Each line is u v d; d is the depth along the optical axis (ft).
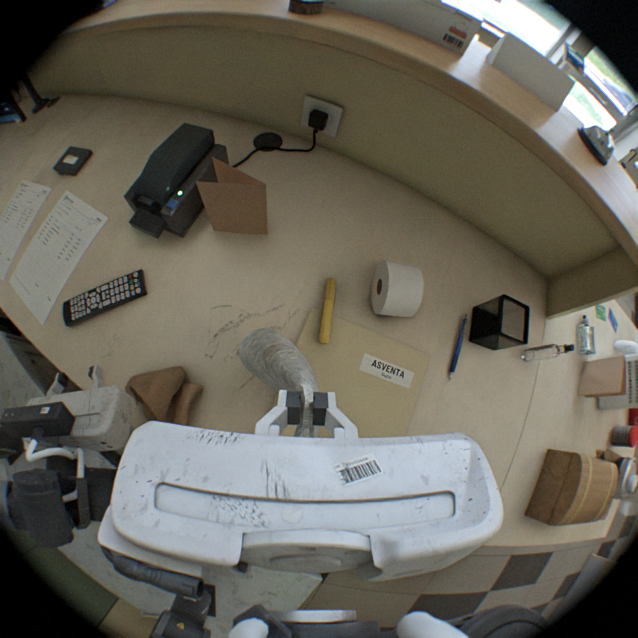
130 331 1.447
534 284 1.975
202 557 0.263
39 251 1.414
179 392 1.367
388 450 0.453
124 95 1.814
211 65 1.411
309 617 0.202
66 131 1.659
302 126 1.801
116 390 0.954
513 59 0.824
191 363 1.472
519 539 1.479
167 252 1.581
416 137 1.522
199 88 1.652
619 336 2.137
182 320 1.513
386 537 0.302
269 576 1.194
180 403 1.313
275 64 1.327
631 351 1.774
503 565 3.575
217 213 1.458
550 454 1.620
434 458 0.436
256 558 0.310
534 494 1.555
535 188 1.371
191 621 0.772
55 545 0.398
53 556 1.739
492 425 1.653
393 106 1.375
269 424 0.520
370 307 1.695
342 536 0.287
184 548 0.267
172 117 1.820
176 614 0.769
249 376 1.508
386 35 0.793
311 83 1.411
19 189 1.460
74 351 1.350
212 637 0.968
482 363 1.736
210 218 1.514
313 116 1.562
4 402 1.088
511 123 0.825
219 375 1.483
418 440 0.474
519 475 1.602
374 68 1.170
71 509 0.584
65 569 1.698
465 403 1.657
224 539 0.291
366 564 0.340
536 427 1.704
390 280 1.418
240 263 1.635
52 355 1.309
